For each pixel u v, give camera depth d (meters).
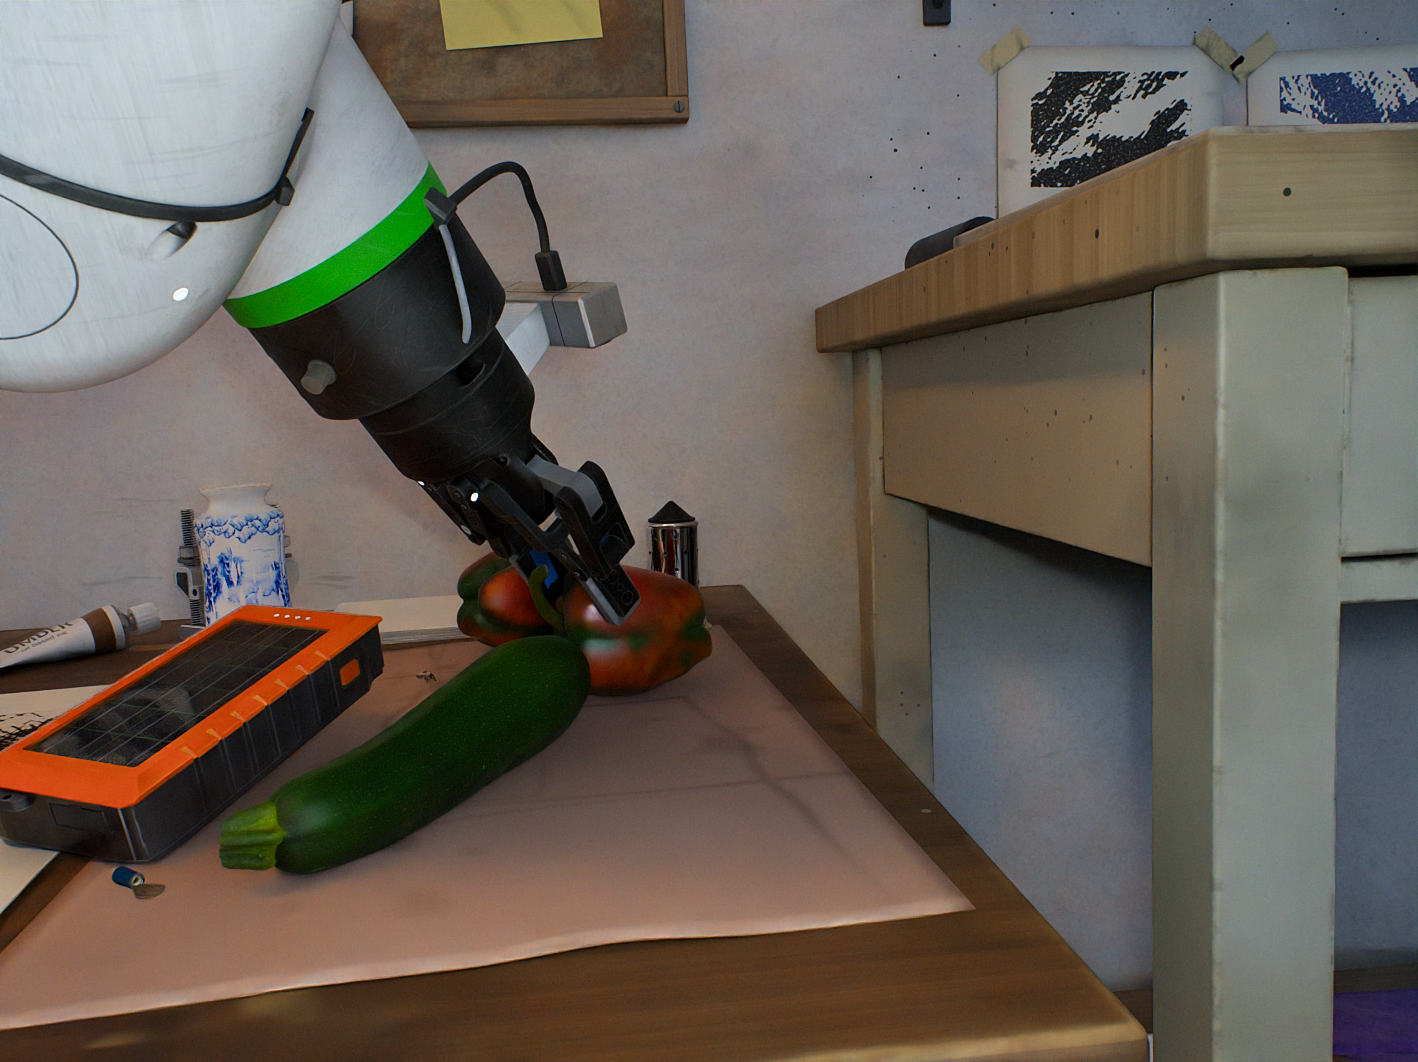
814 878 0.372
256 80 0.271
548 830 0.421
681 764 0.495
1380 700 1.092
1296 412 0.409
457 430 0.485
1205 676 0.425
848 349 0.922
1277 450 0.410
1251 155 0.361
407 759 0.414
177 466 0.950
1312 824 0.429
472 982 0.316
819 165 0.978
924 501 0.806
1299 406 0.409
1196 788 0.437
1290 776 0.426
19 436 0.934
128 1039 0.296
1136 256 0.410
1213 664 0.420
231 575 0.719
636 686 0.598
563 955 0.329
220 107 0.269
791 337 0.992
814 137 0.975
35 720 0.614
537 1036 0.288
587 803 0.448
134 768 0.411
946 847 0.395
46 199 0.266
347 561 0.973
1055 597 1.046
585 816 0.433
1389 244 0.370
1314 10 1.009
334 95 0.403
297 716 0.478
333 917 0.358
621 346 0.977
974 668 1.045
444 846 0.413
